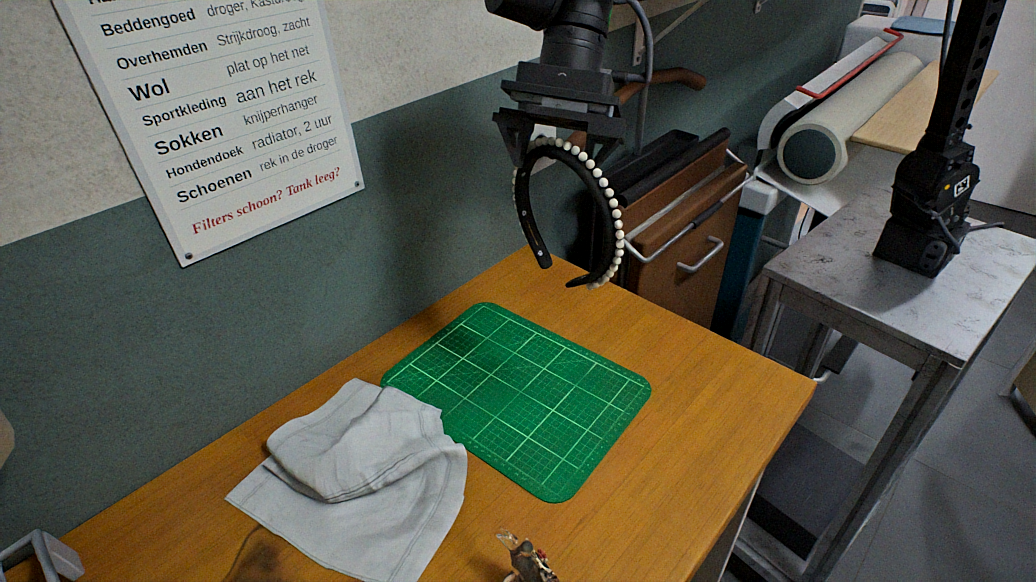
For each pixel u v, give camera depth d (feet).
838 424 5.745
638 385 2.353
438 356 2.514
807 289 2.925
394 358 2.520
